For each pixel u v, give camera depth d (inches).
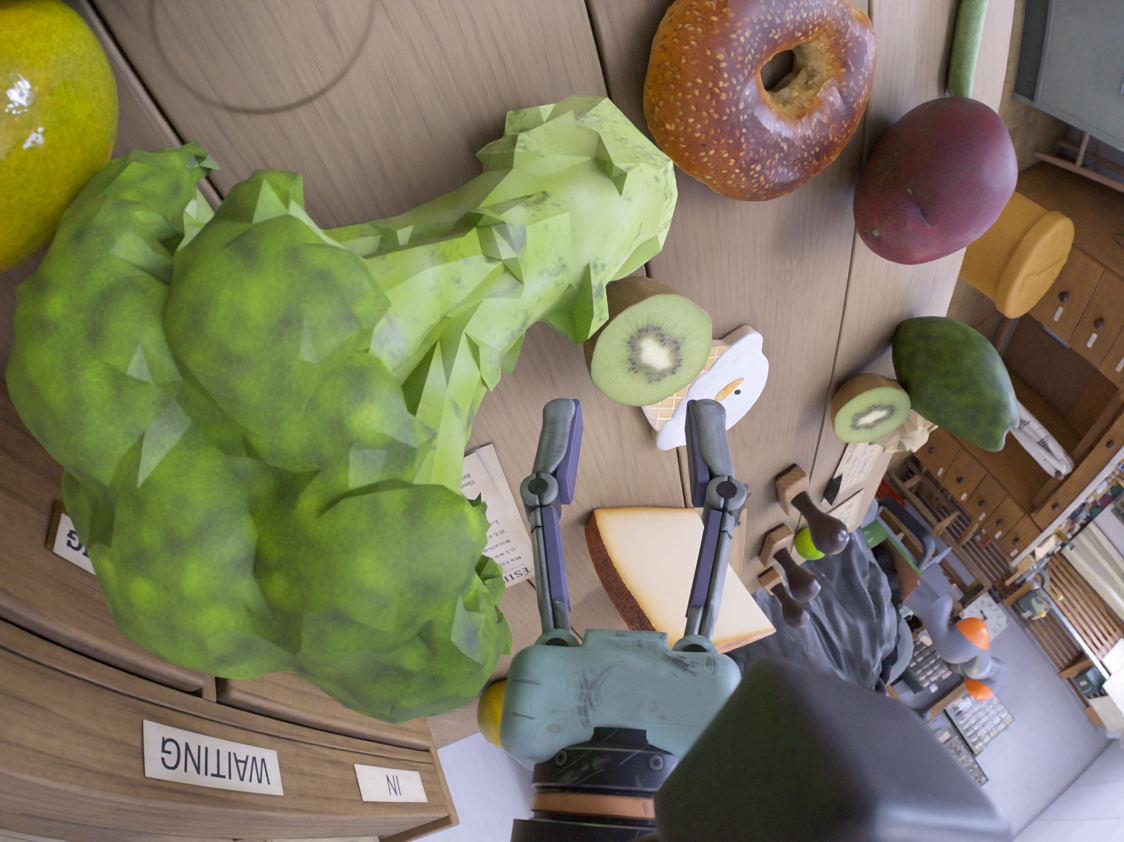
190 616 2.56
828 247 10.12
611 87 6.39
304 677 3.28
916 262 8.19
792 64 6.89
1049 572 85.51
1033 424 65.69
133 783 4.68
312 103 5.19
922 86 7.90
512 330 5.01
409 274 3.67
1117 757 68.64
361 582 2.64
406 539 2.80
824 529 15.56
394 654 3.04
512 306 4.94
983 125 6.38
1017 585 98.43
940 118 6.77
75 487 3.07
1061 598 75.59
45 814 4.14
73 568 5.32
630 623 11.81
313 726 9.01
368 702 3.17
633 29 5.86
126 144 4.53
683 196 8.03
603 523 13.19
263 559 2.73
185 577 2.55
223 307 2.42
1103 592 76.86
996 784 84.58
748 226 8.96
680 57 5.53
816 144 6.89
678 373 8.75
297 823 7.38
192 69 4.35
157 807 4.88
